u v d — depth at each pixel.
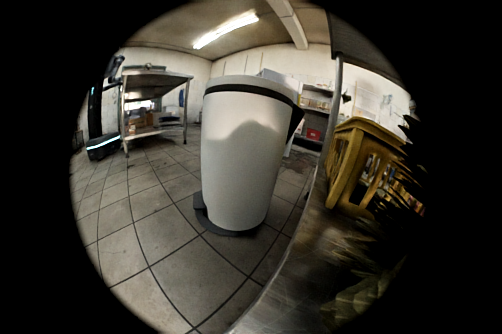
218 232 0.338
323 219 0.185
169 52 1.868
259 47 2.204
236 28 1.373
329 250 0.123
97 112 0.364
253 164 0.253
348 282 0.070
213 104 0.212
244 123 0.212
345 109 1.736
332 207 0.196
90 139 0.400
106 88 0.409
